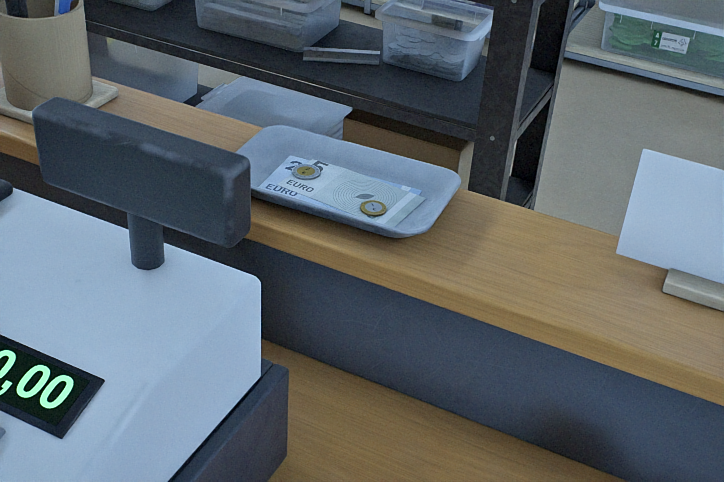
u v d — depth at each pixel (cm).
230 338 66.7
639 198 76.9
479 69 255.2
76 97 94.7
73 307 64.0
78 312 63.7
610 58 366.6
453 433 85.0
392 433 84.5
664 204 76.2
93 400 58.3
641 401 76.7
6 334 61.8
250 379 72.0
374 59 254.7
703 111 350.0
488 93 223.2
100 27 267.2
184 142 61.8
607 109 346.4
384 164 89.0
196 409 65.3
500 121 225.5
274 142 91.5
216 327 64.2
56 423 57.2
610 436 80.0
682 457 77.7
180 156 60.6
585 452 82.1
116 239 70.6
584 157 316.4
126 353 60.7
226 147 92.6
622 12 357.3
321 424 84.9
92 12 270.0
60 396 58.3
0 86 99.9
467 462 82.3
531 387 81.2
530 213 86.4
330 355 90.3
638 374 72.8
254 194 84.4
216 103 285.5
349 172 89.3
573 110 344.0
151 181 62.5
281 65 249.5
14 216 72.2
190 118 96.9
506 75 218.9
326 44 262.2
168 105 98.8
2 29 89.8
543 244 82.5
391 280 79.3
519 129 233.1
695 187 74.3
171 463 64.4
